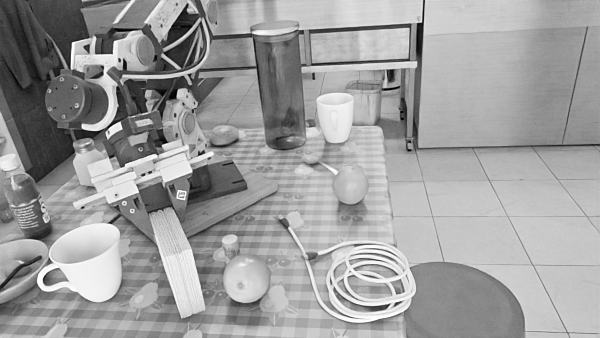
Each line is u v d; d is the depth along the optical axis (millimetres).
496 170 2344
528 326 1443
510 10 2194
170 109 754
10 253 723
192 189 834
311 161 965
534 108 2432
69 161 2911
